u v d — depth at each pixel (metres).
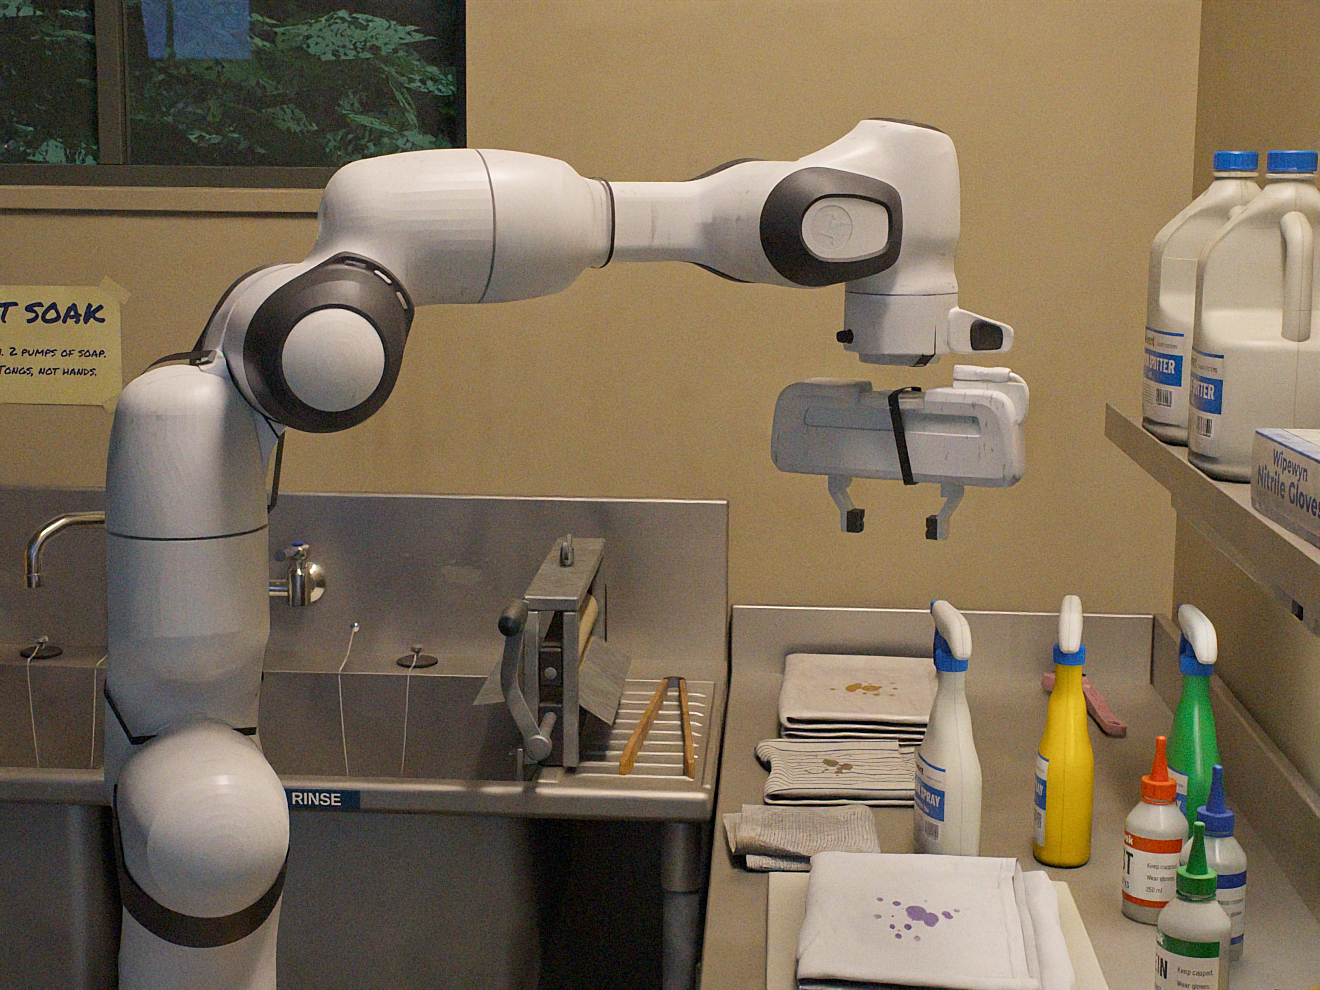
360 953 2.356
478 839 2.327
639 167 2.807
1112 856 2.138
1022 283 2.798
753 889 2.029
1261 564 1.528
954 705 2.071
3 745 2.835
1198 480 1.761
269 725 2.806
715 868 2.088
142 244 2.867
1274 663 2.263
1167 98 2.750
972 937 1.780
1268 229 1.818
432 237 1.383
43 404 2.910
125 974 1.411
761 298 2.823
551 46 2.791
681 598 2.860
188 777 1.324
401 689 2.787
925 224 1.530
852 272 1.510
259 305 1.345
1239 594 2.439
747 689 2.790
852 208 1.494
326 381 1.312
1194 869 1.695
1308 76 2.166
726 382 2.843
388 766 2.804
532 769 2.791
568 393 2.860
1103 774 2.422
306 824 2.337
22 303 2.889
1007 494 2.842
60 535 2.903
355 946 2.355
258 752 1.401
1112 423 2.219
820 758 2.432
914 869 1.964
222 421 1.357
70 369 2.898
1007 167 2.776
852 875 1.945
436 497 2.861
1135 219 2.776
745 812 2.194
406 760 2.801
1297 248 1.770
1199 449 1.837
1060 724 2.097
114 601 1.374
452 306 2.852
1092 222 2.780
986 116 2.768
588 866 2.959
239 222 2.854
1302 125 2.186
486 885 2.334
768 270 1.517
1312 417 1.784
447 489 2.891
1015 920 1.819
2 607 2.924
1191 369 1.882
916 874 1.951
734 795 2.327
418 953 2.352
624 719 2.582
